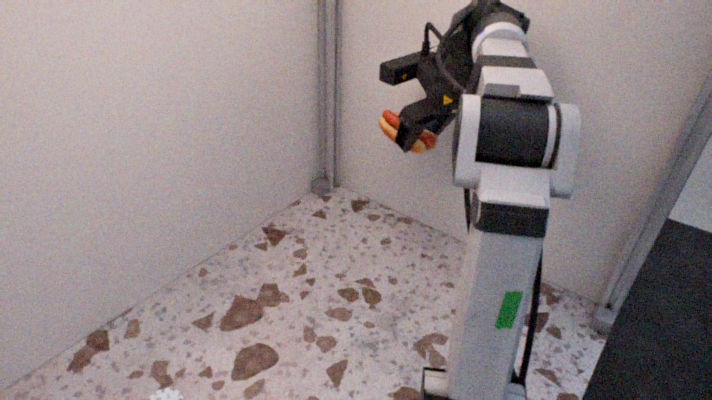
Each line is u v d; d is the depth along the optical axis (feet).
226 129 2.522
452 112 2.248
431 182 2.929
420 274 2.747
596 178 2.315
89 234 2.120
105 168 2.062
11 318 1.985
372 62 2.792
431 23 2.239
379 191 3.231
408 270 2.769
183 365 2.208
